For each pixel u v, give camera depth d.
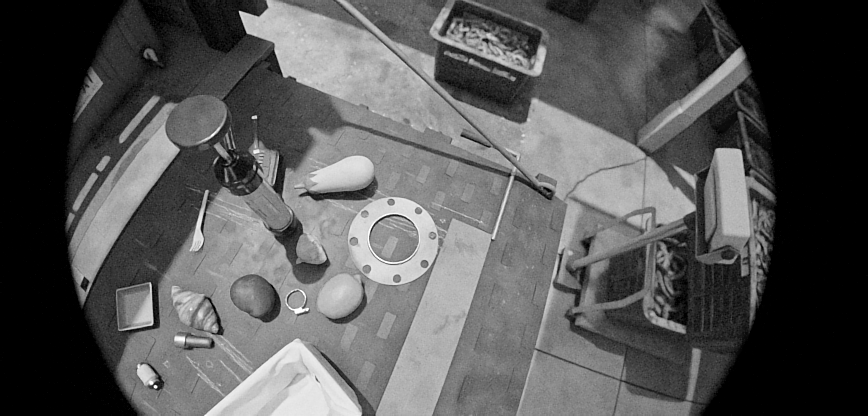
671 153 1.893
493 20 1.755
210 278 0.600
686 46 2.472
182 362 0.531
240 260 0.623
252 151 0.723
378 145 0.772
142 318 0.542
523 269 0.714
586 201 1.655
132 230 0.612
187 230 0.629
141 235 0.611
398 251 0.673
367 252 0.660
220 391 0.523
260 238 0.646
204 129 0.312
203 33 0.788
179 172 0.679
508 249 0.712
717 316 0.852
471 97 1.840
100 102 0.666
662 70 2.242
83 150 0.663
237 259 0.623
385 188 0.728
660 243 1.226
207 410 0.504
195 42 0.838
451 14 1.733
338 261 0.649
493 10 1.711
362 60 1.852
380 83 1.797
